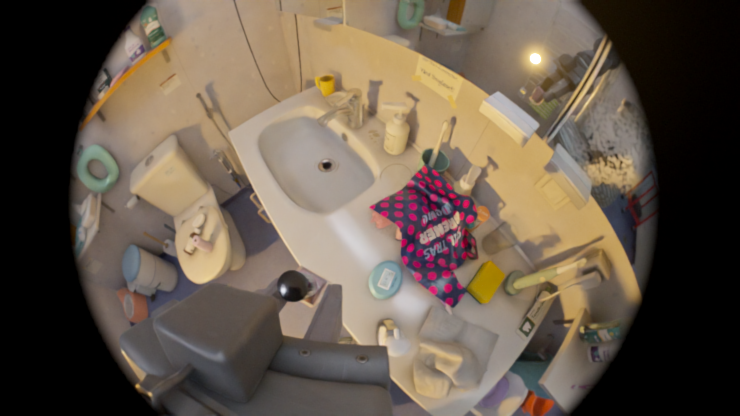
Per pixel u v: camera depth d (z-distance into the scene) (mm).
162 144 764
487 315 431
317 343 69
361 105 636
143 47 347
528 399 674
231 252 1035
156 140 753
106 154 482
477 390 336
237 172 1378
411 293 467
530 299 439
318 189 741
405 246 470
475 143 469
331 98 777
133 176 673
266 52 894
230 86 903
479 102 390
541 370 453
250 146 672
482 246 518
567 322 400
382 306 453
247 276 1270
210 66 734
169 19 385
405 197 535
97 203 506
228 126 1076
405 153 657
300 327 1138
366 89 694
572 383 217
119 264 864
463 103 428
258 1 623
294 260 1339
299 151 821
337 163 795
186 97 750
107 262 741
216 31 614
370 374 54
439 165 572
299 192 730
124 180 685
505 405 707
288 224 543
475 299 450
